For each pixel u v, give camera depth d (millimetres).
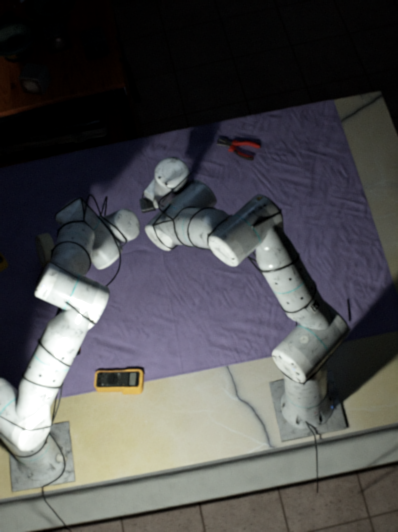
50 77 3433
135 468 2828
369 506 3396
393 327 2971
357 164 3330
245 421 2866
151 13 4929
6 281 3250
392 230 3165
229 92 4555
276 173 3351
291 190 3304
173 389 2954
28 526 3274
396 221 3182
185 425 2884
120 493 3301
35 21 3660
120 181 3420
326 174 3322
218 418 2883
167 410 2918
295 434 2809
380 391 2861
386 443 3276
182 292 3138
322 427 2810
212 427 2869
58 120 3655
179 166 2695
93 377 3010
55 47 3513
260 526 3409
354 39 4648
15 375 3048
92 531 3476
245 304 3083
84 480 2827
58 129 3639
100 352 3055
